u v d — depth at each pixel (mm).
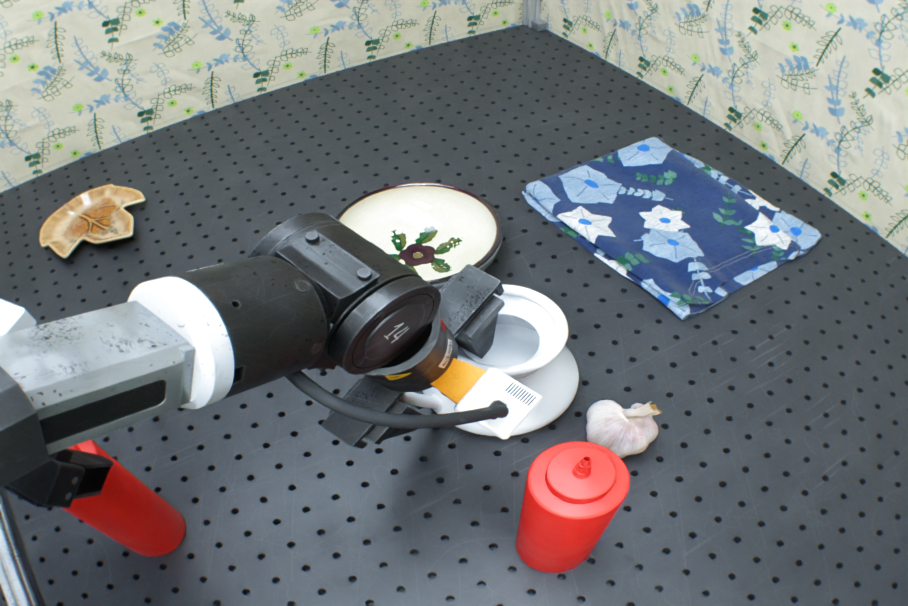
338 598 475
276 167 827
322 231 311
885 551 468
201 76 880
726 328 636
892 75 588
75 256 738
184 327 233
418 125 875
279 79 950
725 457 543
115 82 816
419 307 312
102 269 721
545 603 468
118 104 844
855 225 730
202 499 533
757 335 628
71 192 823
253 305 251
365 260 303
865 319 635
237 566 492
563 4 991
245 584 482
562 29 1032
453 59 998
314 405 595
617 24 918
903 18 534
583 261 701
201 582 482
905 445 534
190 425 583
